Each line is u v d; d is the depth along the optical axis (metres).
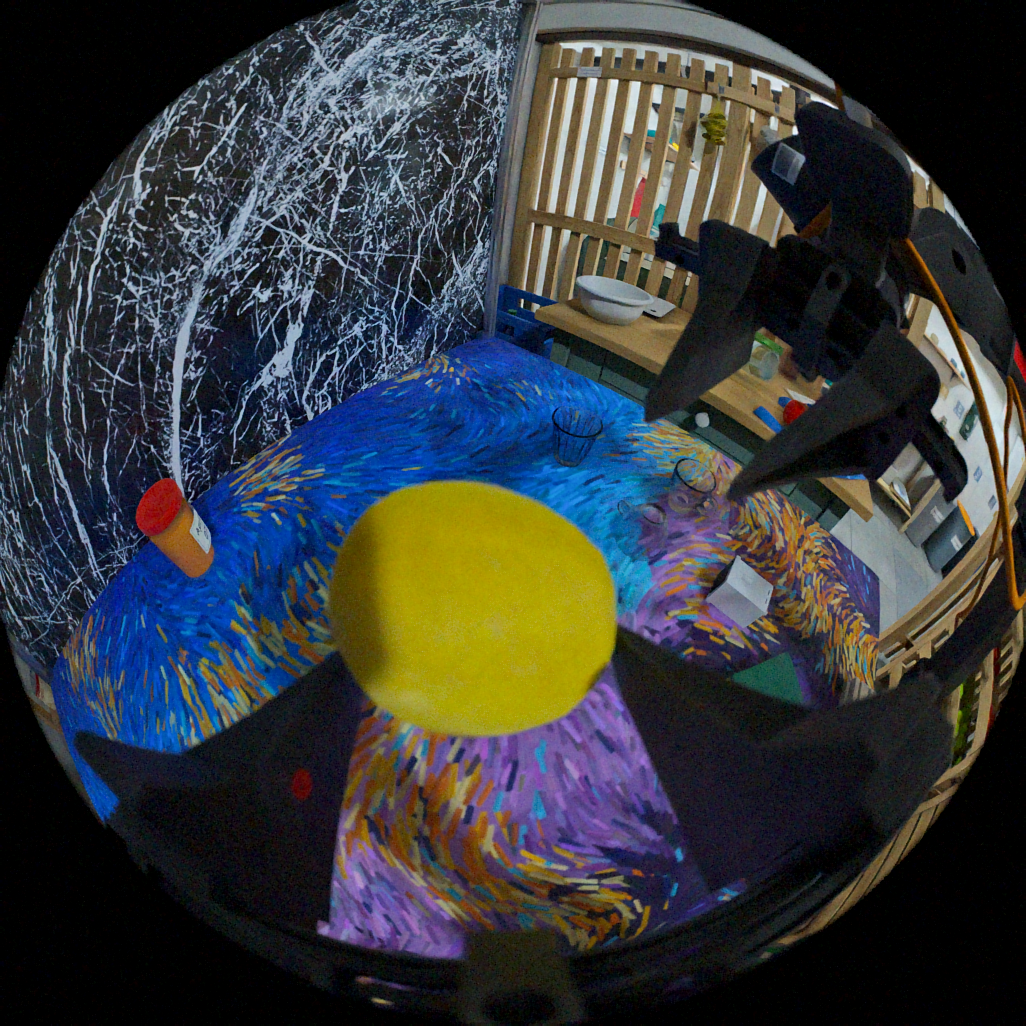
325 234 0.353
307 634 0.319
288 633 0.315
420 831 0.212
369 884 0.159
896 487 1.689
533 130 0.868
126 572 0.291
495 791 0.248
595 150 0.843
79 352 0.125
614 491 0.499
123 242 0.104
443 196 0.450
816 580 0.430
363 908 0.134
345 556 0.065
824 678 0.322
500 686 0.058
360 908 0.133
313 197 0.295
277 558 0.368
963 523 1.101
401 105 0.256
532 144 0.921
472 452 0.517
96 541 0.235
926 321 0.403
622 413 0.628
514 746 0.279
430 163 0.381
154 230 0.138
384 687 0.057
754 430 0.632
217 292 0.278
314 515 0.415
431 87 0.251
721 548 0.453
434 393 0.604
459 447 0.521
